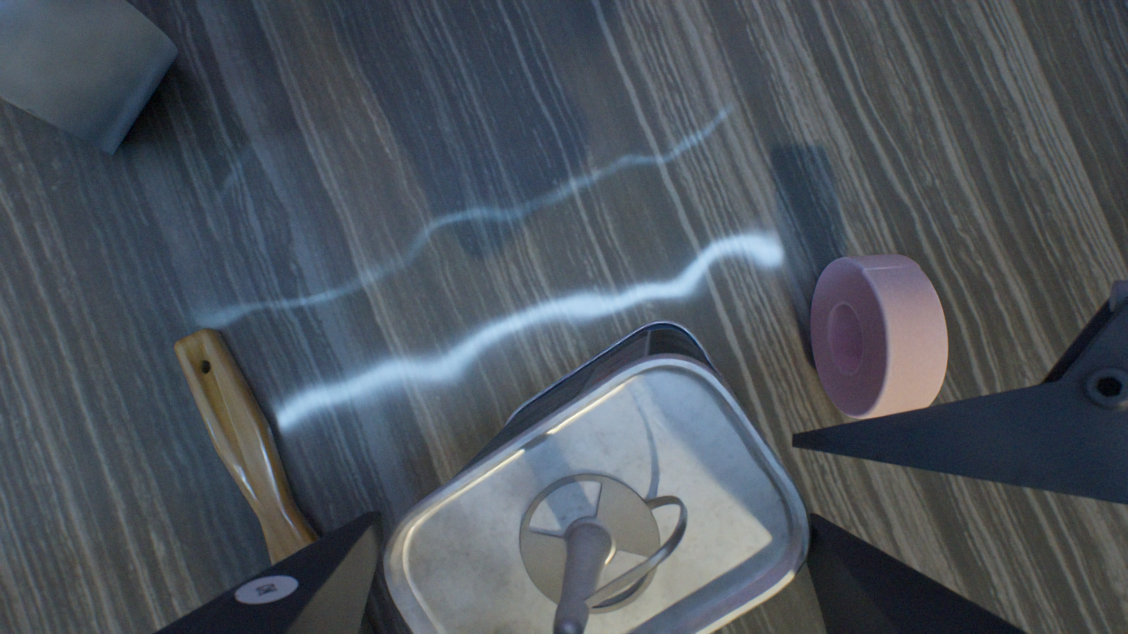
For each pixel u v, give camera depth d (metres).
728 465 0.128
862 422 0.128
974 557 0.342
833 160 0.350
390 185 0.329
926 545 0.340
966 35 0.362
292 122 0.327
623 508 0.130
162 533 0.308
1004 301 0.353
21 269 0.311
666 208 0.340
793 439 0.136
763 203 0.345
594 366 0.206
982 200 0.356
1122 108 0.367
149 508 0.308
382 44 0.333
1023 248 0.356
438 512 0.135
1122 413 0.104
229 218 0.321
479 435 0.324
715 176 0.344
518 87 0.338
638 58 0.345
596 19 0.344
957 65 0.361
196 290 0.317
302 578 0.106
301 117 0.327
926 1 0.362
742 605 0.125
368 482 0.318
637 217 0.339
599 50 0.343
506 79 0.338
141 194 0.318
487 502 0.134
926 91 0.358
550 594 0.132
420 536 0.135
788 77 0.351
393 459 0.319
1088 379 0.105
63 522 0.305
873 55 0.357
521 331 0.329
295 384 0.318
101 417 0.309
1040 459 0.110
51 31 0.238
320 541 0.119
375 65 0.332
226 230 0.320
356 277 0.324
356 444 0.318
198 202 0.320
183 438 0.312
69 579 0.303
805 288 0.344
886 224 0.350
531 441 0.129
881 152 0.353
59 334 0.310
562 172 0.337
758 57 0.351
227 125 0.324
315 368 0.319
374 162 0.329
